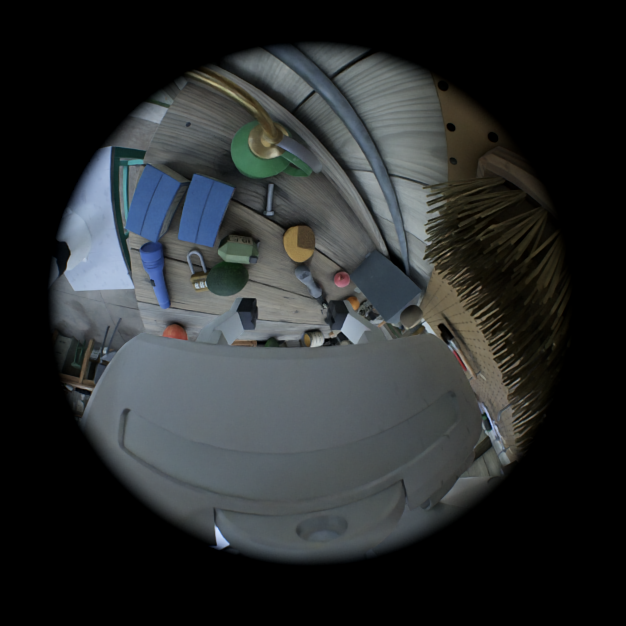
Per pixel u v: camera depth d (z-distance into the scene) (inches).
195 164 3.30
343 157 5.37
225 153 3.71
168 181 2.47
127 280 7.31
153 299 7.42
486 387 5.43
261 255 10.68
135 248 4.05
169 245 5.83
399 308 13.22
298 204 8.47
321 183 7.62
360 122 1.99
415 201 4.69
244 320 3.12
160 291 6.66
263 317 17.60
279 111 2.14
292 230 8.93
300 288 16.33
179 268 7.47
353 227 12.15
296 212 8.95
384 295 14.68
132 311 26.70
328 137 4.05
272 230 9.36
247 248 7.53
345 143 3.96
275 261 11.82
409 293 12.63
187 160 2.83
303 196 8.08
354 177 7.00
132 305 25.58
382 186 4.96
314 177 7.09
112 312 18.75
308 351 1.98
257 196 6.83
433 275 7.90
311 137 3.78
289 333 24.89
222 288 7.90
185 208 4.01
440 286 7.89
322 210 9.58
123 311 23.19
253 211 7.56
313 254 13.06
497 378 3.30
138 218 2.51
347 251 14.63
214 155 3.48
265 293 14.40
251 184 6.01
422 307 19.56
